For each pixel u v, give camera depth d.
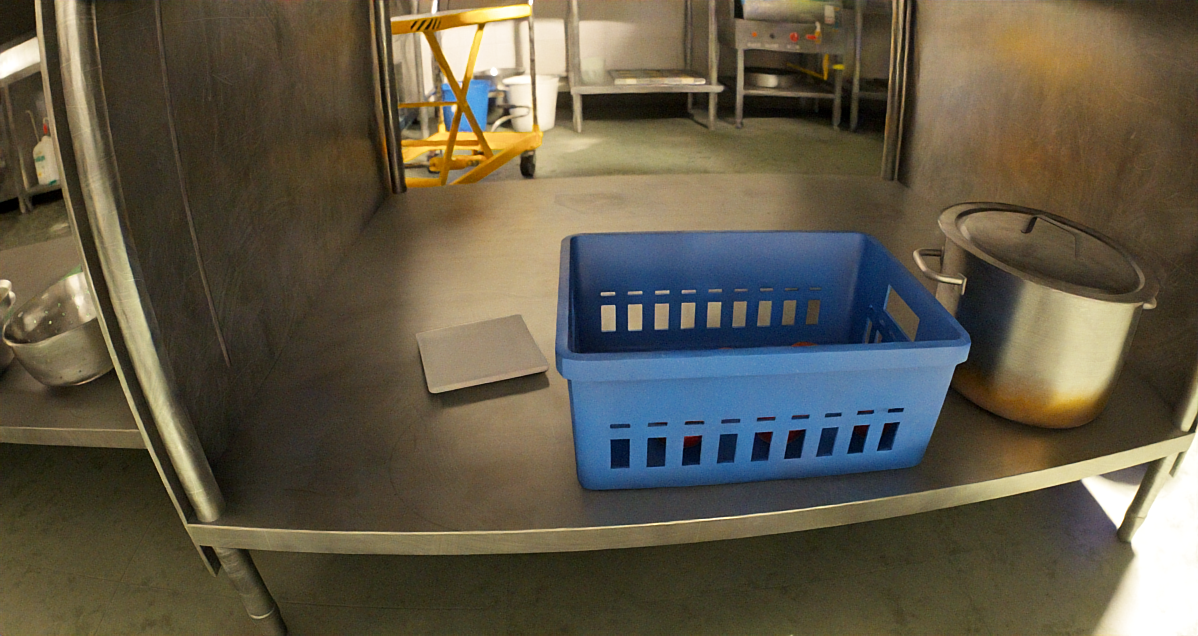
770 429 0.622
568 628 0.760
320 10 1.028
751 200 1.439
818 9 2.828
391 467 0.693
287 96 0.918
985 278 0.684
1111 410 0.713
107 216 0.444
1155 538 0.754
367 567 0.842
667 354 0.572
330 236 1.142
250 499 0.640
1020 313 0.652
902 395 0.607
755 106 3.691
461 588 0.816
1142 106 0.706
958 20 1.189
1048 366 0.649
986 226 0.766
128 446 0.753
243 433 0.742
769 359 0.571
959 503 0.642
